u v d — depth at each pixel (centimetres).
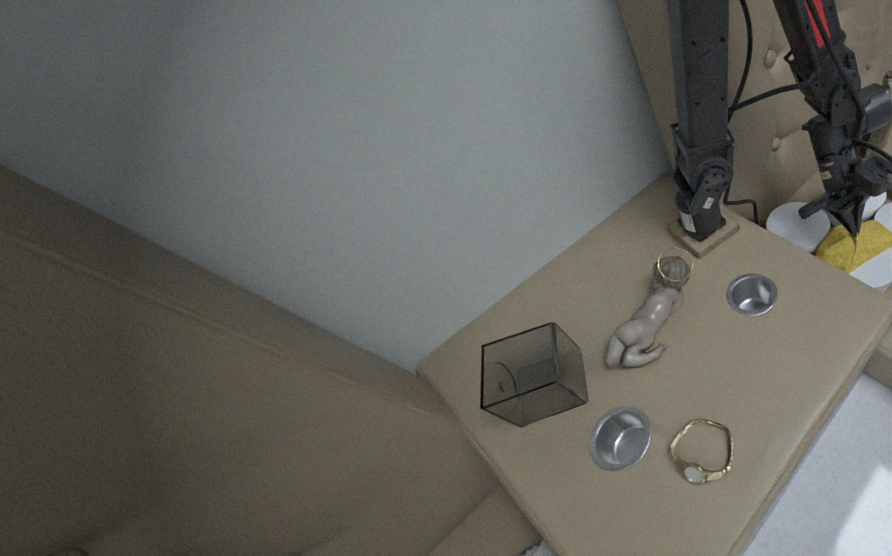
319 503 37.4
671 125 48.9
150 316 24.6
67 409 23.6
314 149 34.7
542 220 56.2
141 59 26.2
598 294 55.5
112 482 26.4
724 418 44.7
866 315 51.5
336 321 42.4
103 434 25.1
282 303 38.1
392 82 36.5
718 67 40.3
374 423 38.2
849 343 49.3
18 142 24.4
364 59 34.3
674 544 38.2
